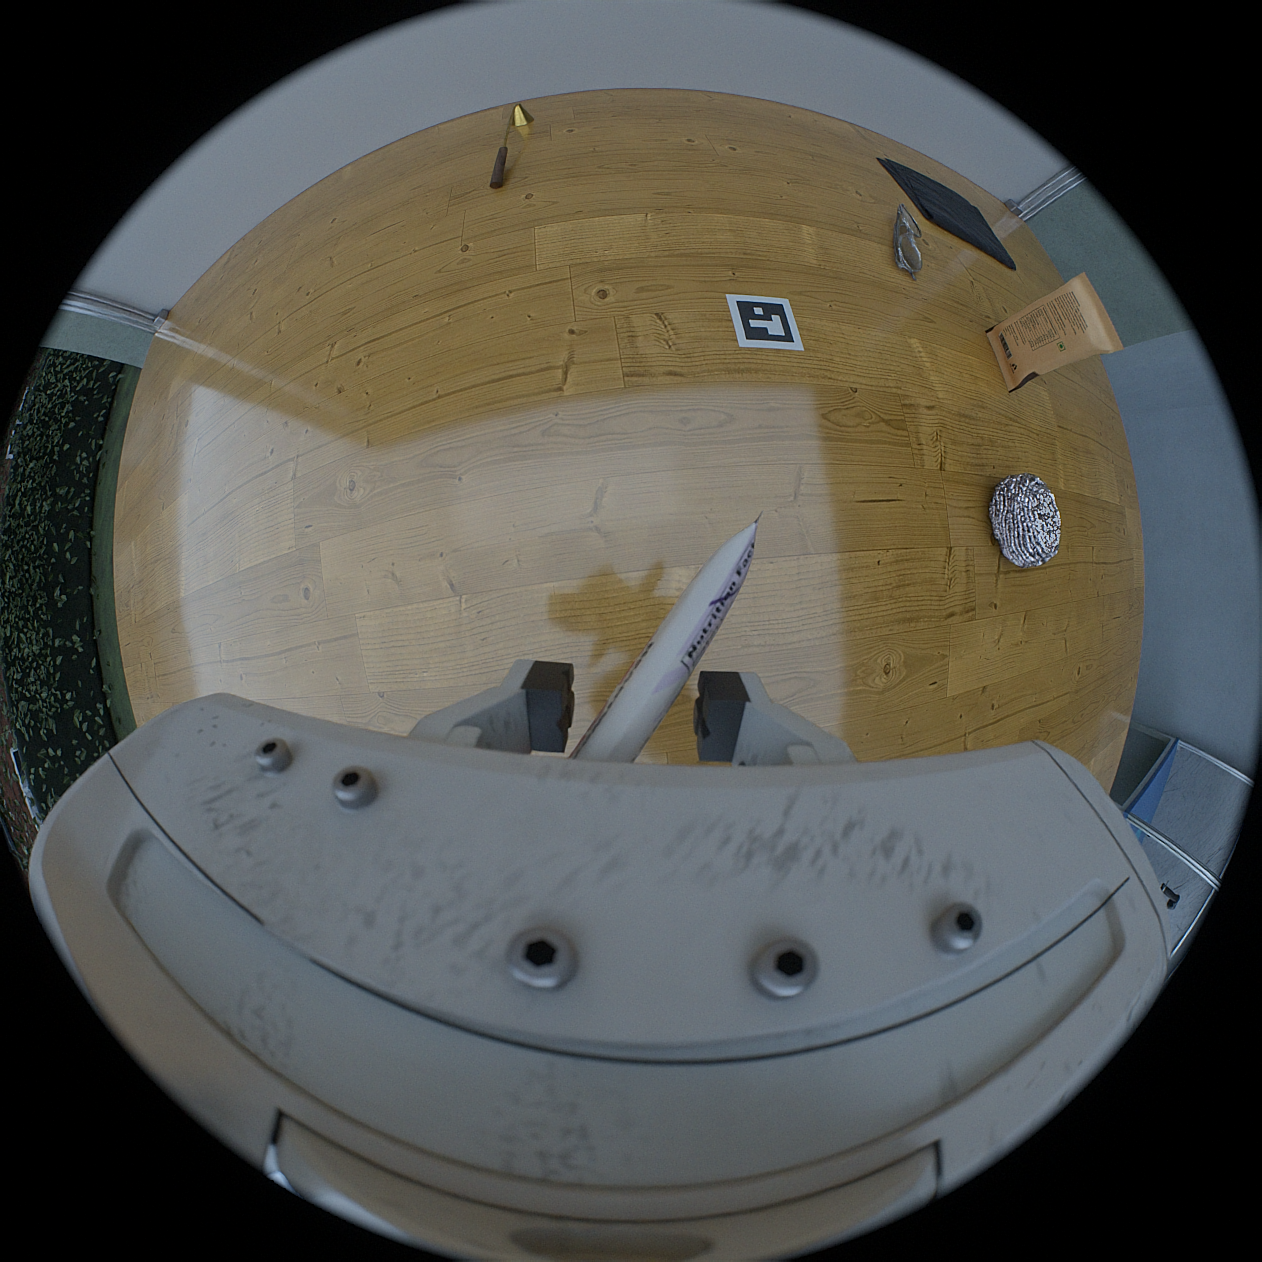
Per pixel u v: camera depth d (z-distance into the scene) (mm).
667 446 249
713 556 98
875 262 210
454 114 155
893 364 230
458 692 277
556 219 216
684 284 227
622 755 84
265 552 265
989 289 196
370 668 277
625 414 246
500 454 252
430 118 147
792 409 242
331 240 208
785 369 237
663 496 254
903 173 161
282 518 260
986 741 276
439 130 170
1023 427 227
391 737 54
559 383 243
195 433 244
